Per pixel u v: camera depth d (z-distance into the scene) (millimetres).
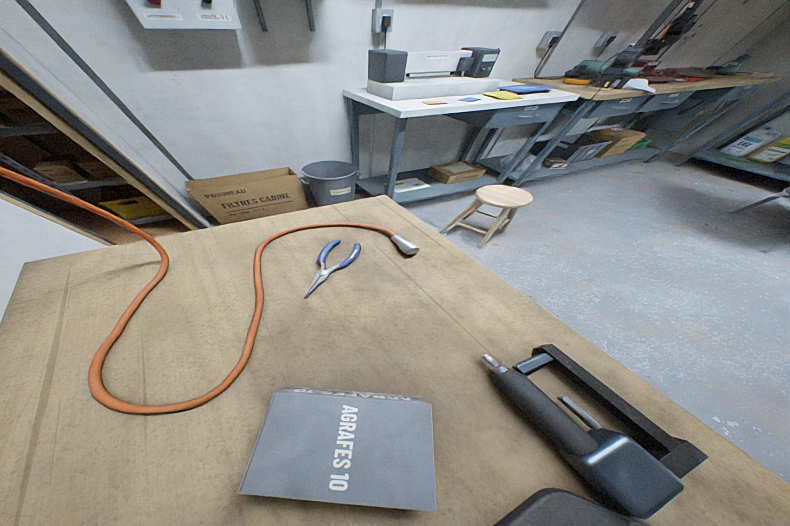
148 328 303
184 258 389
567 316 1217
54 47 828
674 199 2026
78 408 241
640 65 1674
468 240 1618
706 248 1596
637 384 265
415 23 1113
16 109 928
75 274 362
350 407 207
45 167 1138
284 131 1374
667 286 1364
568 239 1640
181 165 1354
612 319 1209
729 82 1579
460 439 228
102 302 328
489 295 346
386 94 1110
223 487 203
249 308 325
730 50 2031
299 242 420
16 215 418
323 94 1262
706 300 1300
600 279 1393
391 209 495
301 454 185
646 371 1033
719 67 1796
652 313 1237
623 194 2071
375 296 342
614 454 197
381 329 306
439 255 402
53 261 380
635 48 1192
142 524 188
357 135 1499
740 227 1764
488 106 1131
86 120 910
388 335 301
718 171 2415
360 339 297
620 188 2144
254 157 1460
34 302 327
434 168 1871
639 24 1512
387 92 1097
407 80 1148
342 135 1525
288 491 171
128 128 1112
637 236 1674
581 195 2049
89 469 209
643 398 255
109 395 245
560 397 240
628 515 195
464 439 228
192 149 1294
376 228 435
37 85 761
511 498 201
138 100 1032
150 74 971
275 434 193
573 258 1511
